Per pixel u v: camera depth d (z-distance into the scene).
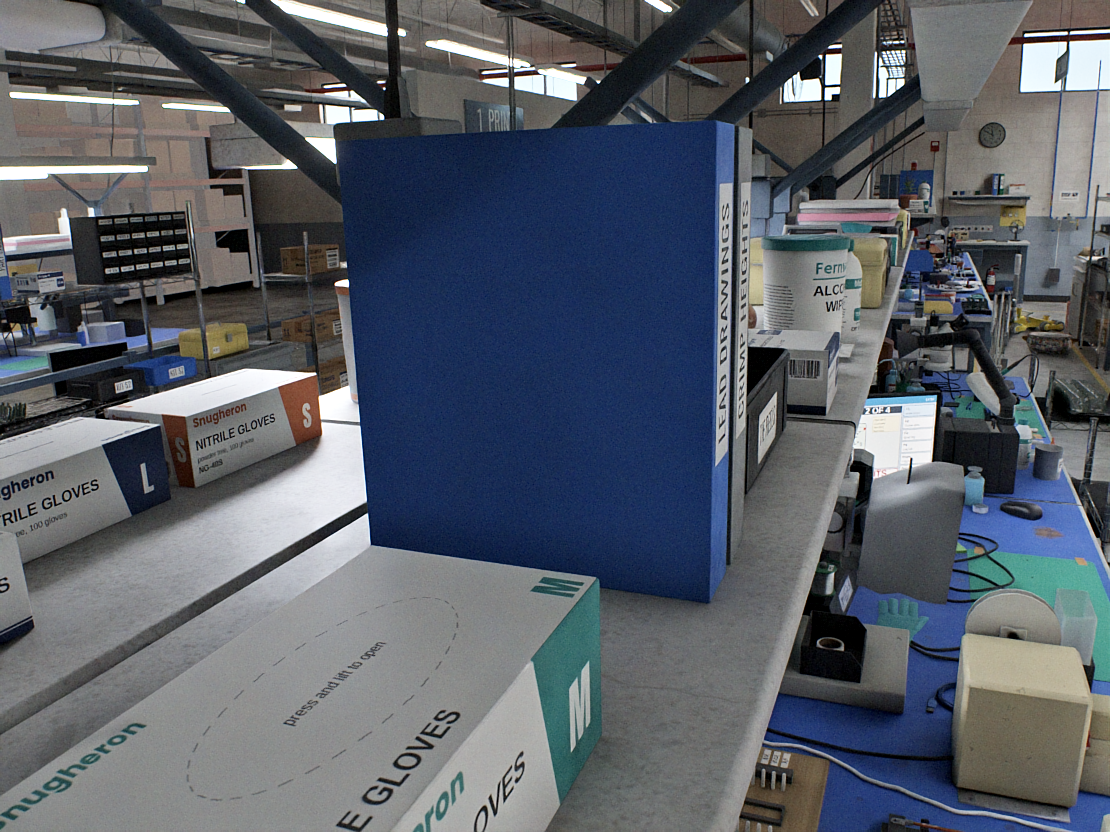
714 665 0.499
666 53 0.732
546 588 0.407
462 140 0.558
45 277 3.642
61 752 0.432
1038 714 1.314
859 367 1.257
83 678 0.631
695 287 0.525
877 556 1.615
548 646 0.361
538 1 6.967
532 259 0.560
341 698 0.323
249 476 1.049
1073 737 1.302
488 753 0.313
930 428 2.586
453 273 0.583
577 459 0.582
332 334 5.410
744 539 0.672
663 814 0.381
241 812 0.263
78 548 0.845
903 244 3.210
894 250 2.603
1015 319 10.288
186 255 4.236
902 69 11.673
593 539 0.592
